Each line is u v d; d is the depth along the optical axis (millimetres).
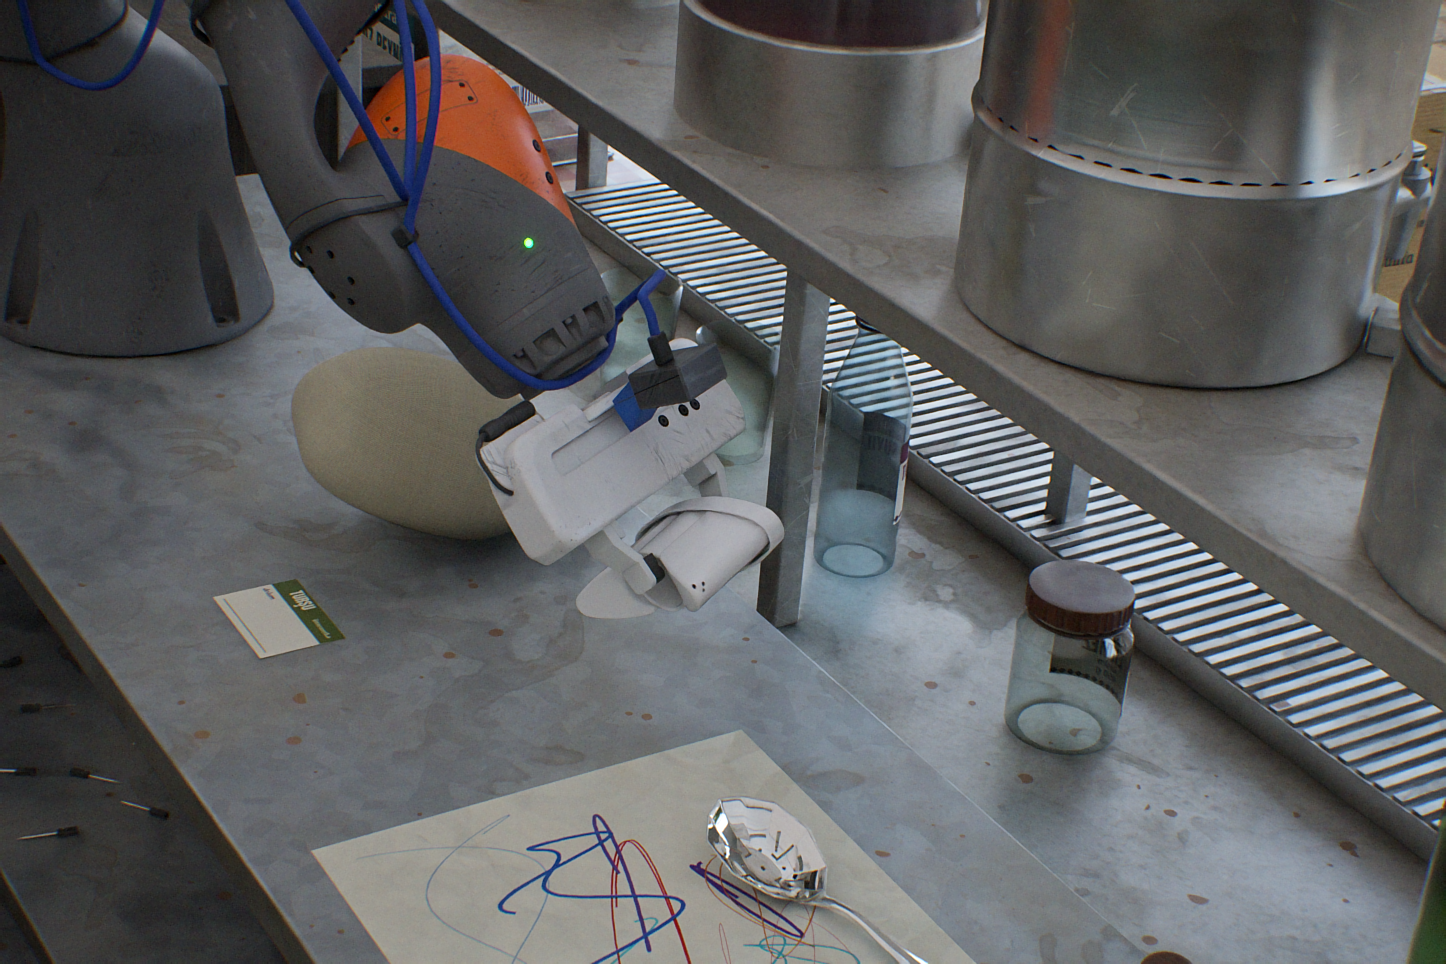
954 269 1665
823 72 1807
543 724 1602
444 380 1741
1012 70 1530
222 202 2048
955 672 1843
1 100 2326
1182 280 1510
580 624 1711
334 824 1494
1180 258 1503
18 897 1984
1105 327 1536
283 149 1486
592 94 1941
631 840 1500
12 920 2519
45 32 1932
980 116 1574
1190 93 1457
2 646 2294
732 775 1566
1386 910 1631
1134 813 1703
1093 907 1608
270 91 1487
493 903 1438
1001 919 1460
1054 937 1449
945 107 1850
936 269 1687
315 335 2082
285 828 1487
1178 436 1490
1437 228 1285
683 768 1569
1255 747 1786
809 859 1480
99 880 2008
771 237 1752
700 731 1607
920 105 1835
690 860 1487
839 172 1833
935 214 1774
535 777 1550
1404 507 1321
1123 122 1478
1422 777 1724
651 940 1419
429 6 2145
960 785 1716
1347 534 1397
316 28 1375
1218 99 1456
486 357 1499
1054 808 1701
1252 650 1848
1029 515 2012
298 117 1480
